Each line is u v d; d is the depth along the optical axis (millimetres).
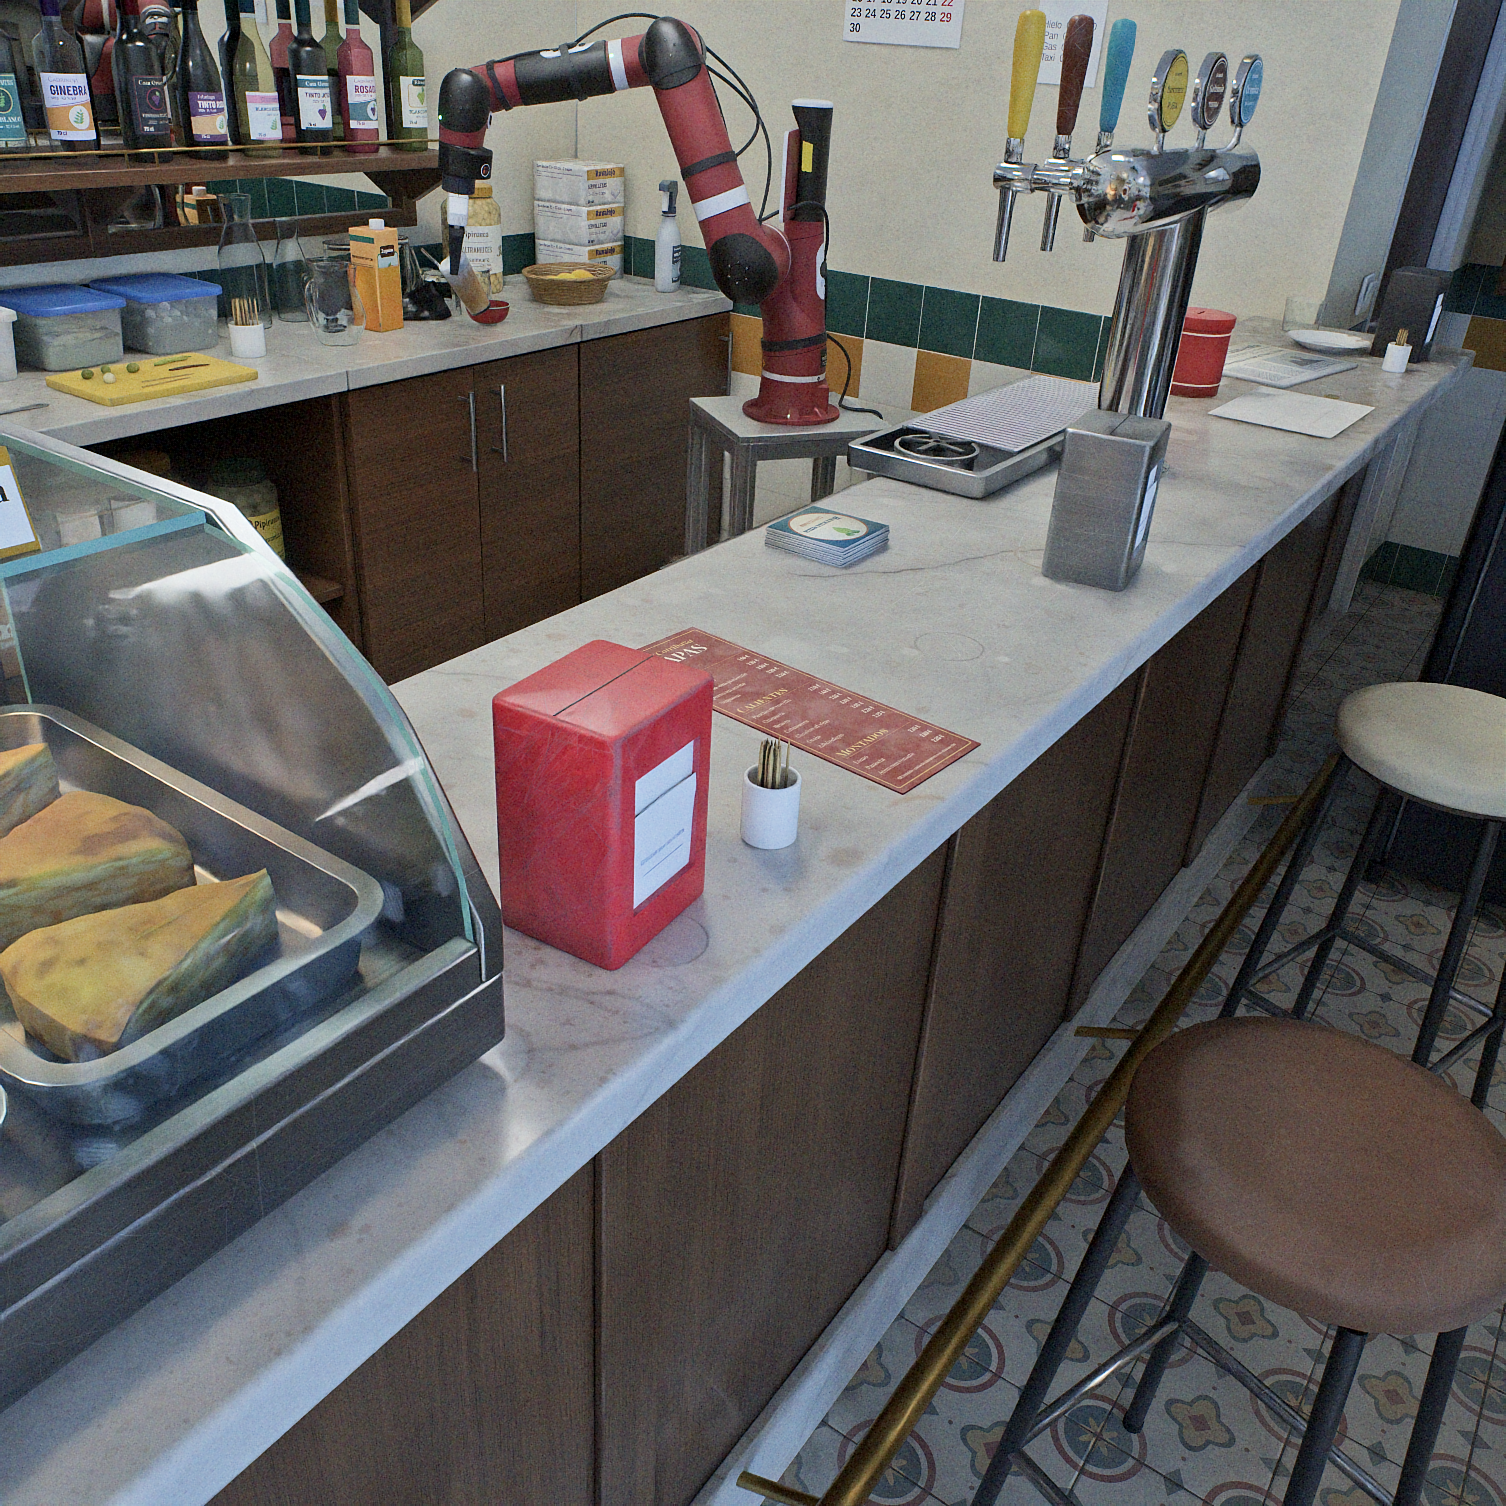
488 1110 638
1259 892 2439
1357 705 1903
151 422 2215
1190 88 2637
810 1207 1438
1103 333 2915
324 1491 847
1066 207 2864
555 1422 1091
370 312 2789
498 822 731
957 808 938
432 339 2774
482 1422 989
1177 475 1657
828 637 1157
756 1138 1250
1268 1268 1028
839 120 3094
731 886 815
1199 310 2034
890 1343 1793
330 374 2480
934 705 1051
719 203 2435
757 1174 1281
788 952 777
